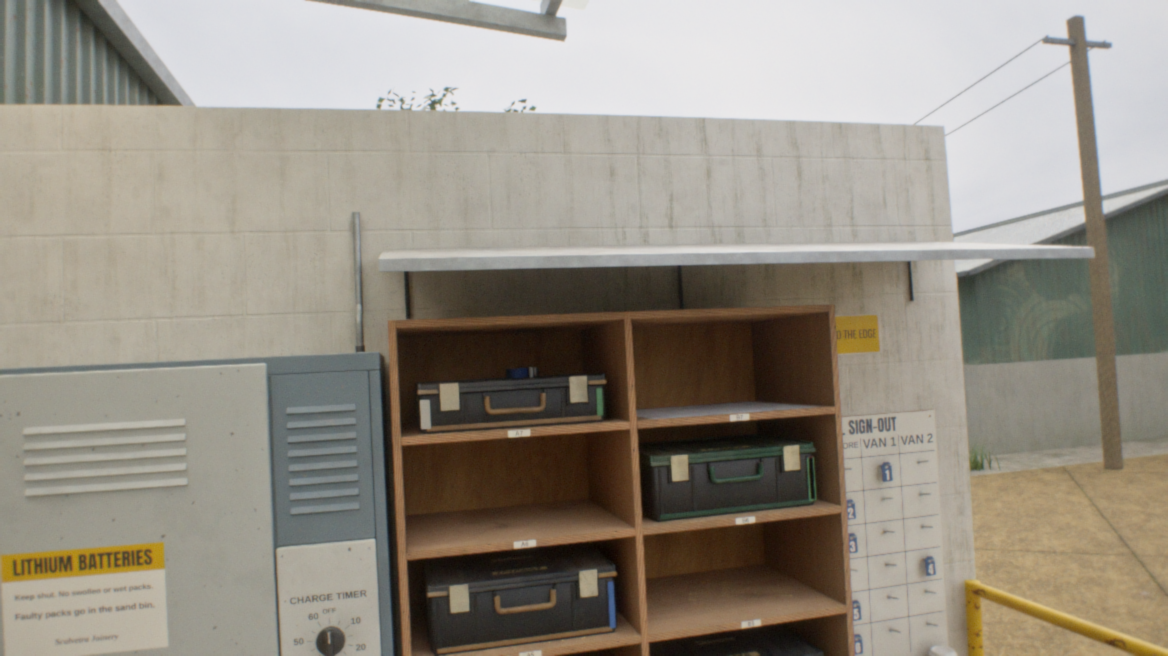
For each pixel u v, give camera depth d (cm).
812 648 196.6
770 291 240.1
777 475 191.9
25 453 146.6
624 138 231.7
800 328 207.3
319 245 209.6
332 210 210.9
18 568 145.1
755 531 233.4
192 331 201.0
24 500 146.1
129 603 149.4
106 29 448.0
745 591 206.7
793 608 190.4
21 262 192.2
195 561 152.7
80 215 196.0
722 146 239.0
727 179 238.8
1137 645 187.4
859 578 239.9
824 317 195.3
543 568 182.7
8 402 146.4
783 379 217.7
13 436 146.2
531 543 172.8
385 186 214.6
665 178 234.0
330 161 211.5
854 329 245.9
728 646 201.6
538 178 224.9
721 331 234.3
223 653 153.0
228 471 155.1
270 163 207.8
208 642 152.4
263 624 155.0
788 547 218.5
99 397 150.2
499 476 216.5
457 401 173.7
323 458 161.4
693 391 231.2
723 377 233.7
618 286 228.7
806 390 205.5
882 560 242.1
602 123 230.3
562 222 225.8
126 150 199.4
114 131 199.0
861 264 248.2
